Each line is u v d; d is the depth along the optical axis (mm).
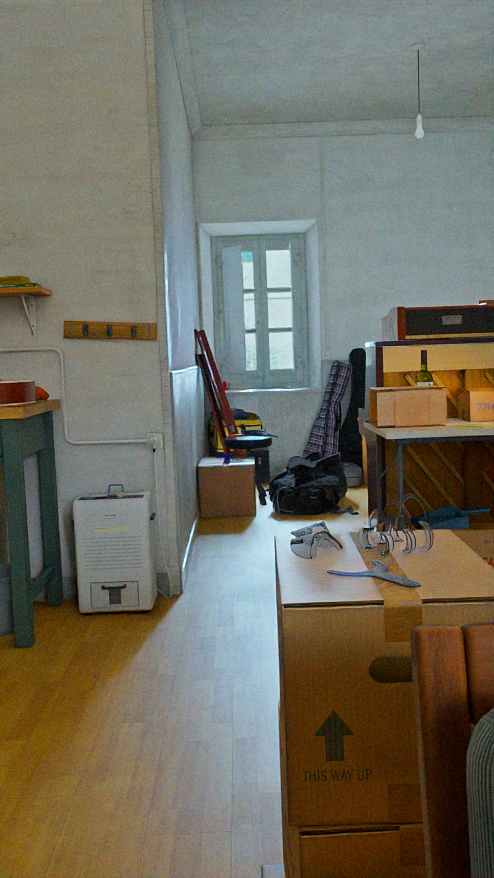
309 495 5445
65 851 1793
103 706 2541
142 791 2031
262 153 7053
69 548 3701
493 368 3883
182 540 4003
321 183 7075
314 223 7209
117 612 3489
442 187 7105
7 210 3555
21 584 3072
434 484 3922
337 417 6902
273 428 7266
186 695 2601
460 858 476
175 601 3616
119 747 2267
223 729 2353
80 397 3637
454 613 1048
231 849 1778
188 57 5327
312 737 1065
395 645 1052
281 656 1092
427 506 3923
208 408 7240
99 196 3556
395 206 7114
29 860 1765
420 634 498
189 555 4303
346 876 1074
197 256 7126
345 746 1065
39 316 3601
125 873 1708
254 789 2021
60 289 3591
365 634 1051
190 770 2126
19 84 3506
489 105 6681
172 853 1771
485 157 7087
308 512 5443
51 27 3486
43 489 3568
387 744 1065
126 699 2587
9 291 3377
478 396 3524
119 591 3565
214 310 7608
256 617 3353
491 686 492
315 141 7051
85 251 3577
